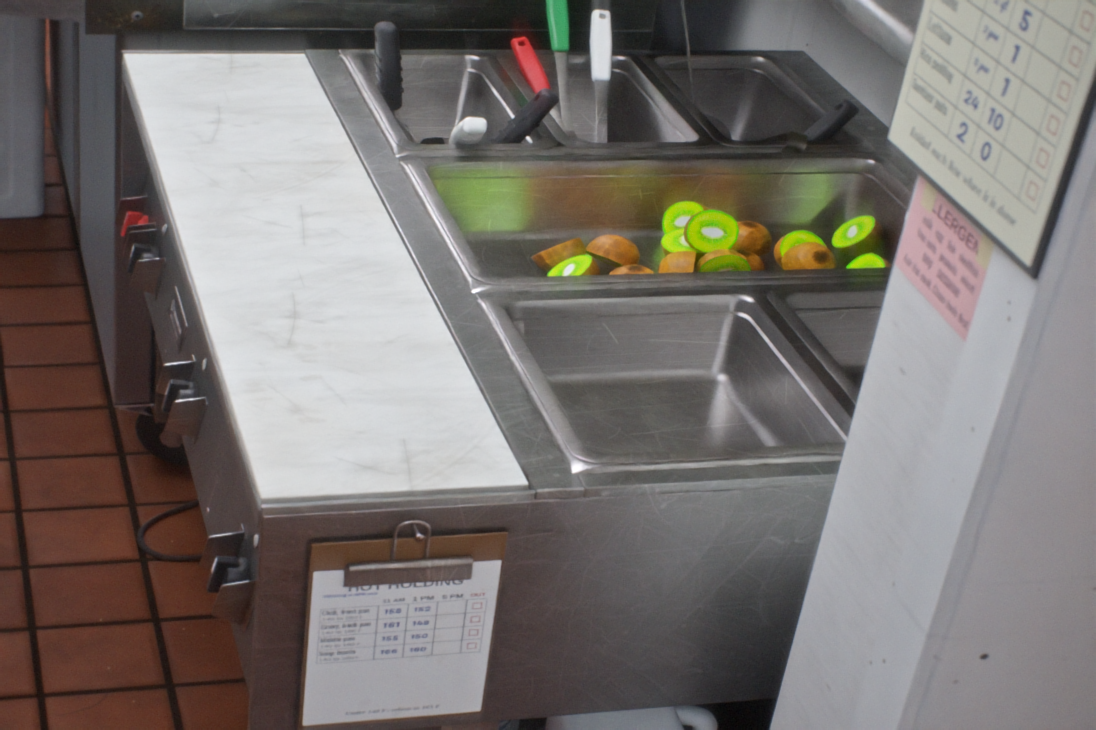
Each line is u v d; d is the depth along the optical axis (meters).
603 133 2.536
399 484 1.666
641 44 2.774
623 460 1.714
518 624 1.760
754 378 1.997
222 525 2.000
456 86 2.573
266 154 2.244
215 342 1.851
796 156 2.355
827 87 2.593
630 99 2.584
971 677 1.490
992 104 1.309
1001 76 1.297
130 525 2.981
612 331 2.002
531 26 2.718
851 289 2.051
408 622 1.716
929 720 1.508
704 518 1.736
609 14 2.613
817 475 1.736
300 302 1.937
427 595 1.703
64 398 3.285
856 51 2.610
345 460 1.691
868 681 1.558
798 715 1.722
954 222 1.409
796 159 2.351
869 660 1.584
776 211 2.378
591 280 2.016
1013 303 1.317
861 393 1.570
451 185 2.260
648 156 2.315
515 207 2.293
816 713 1.686
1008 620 1.461
